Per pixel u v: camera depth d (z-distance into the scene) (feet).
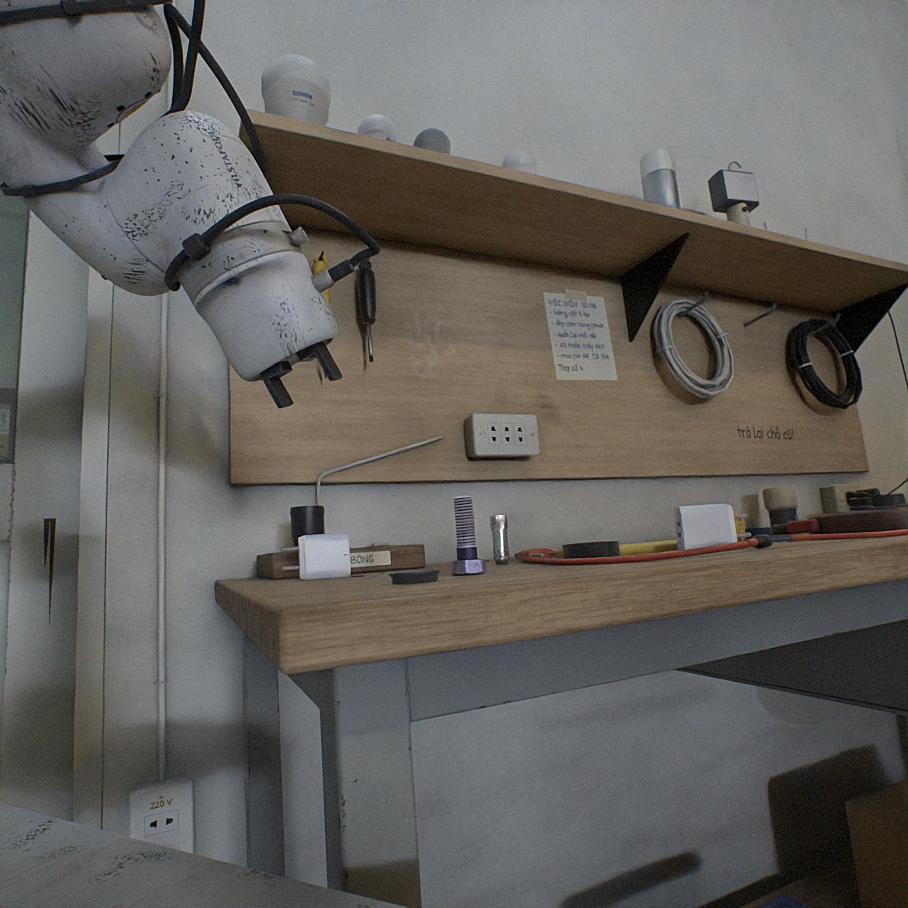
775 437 4.150
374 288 2.953
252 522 2.668
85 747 2.242
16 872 0.913
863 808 3.012
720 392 3.771
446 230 3.127
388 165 2.563
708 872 3.301
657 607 1.117
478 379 3.234
